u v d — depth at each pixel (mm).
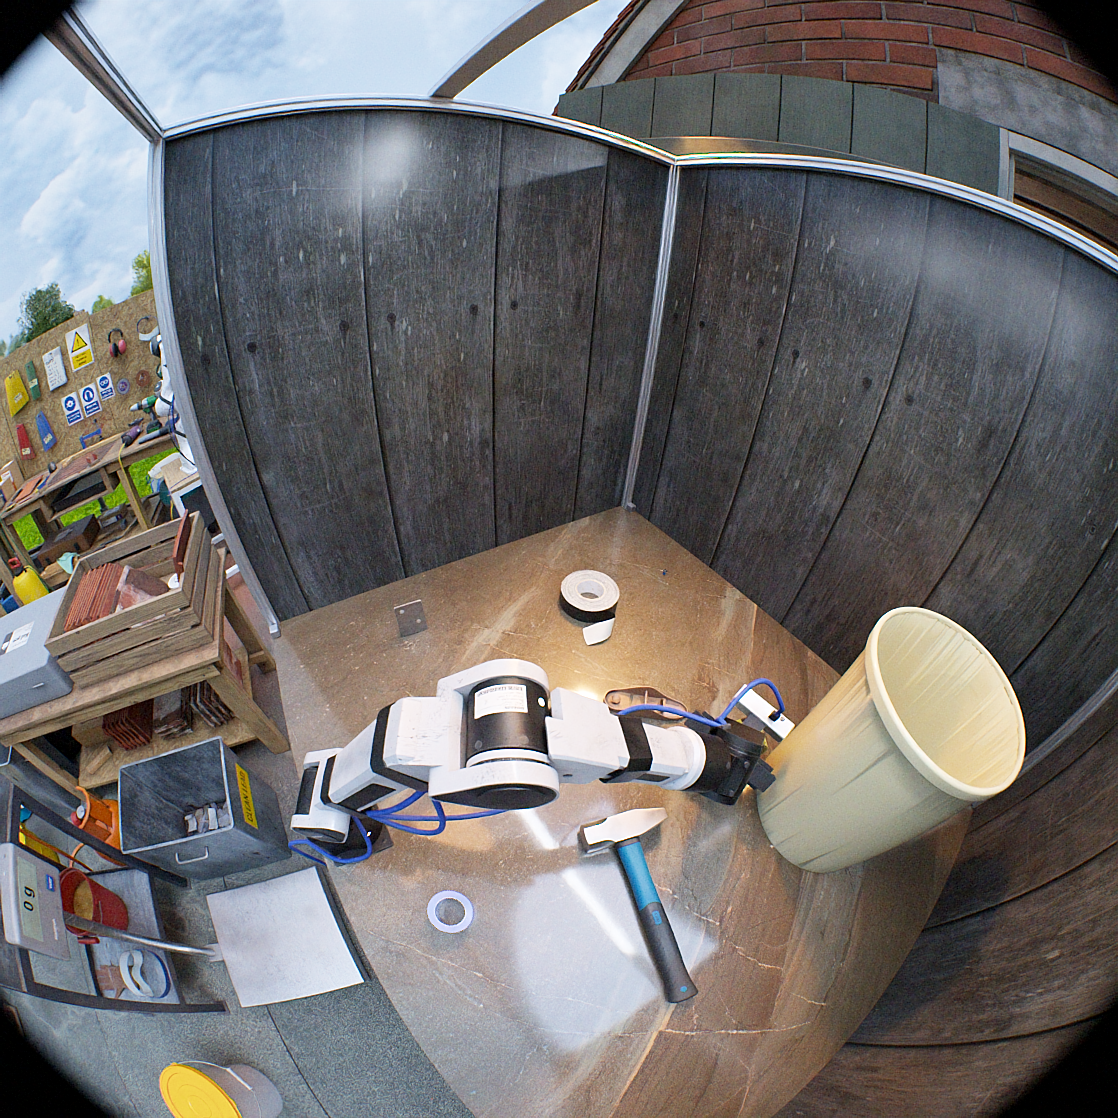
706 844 441
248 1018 407
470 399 686
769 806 449
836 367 525
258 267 373
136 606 685
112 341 1385
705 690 649
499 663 276
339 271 444
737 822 463
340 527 673
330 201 374
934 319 357
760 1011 236
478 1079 179
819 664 691
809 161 377
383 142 354
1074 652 252
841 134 378
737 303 631
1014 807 275
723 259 612
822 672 675
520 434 789
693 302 709
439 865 406
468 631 725
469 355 637
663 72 669
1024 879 150
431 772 231
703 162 520
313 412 540
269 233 354
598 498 1027
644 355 846
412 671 645
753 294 596
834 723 368
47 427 1239
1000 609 373
